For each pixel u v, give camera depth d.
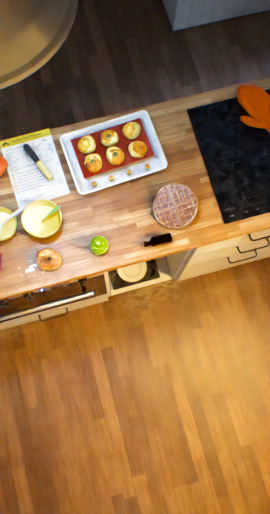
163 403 2.575
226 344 2.661
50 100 3.023
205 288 2.739
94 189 1.856
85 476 2.477
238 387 2.605
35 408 2.555
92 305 2.700
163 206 1.855
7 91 3.032
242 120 1.953
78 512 2.433
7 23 0.723
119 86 3.060
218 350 2.652
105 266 1.817
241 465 2.506
